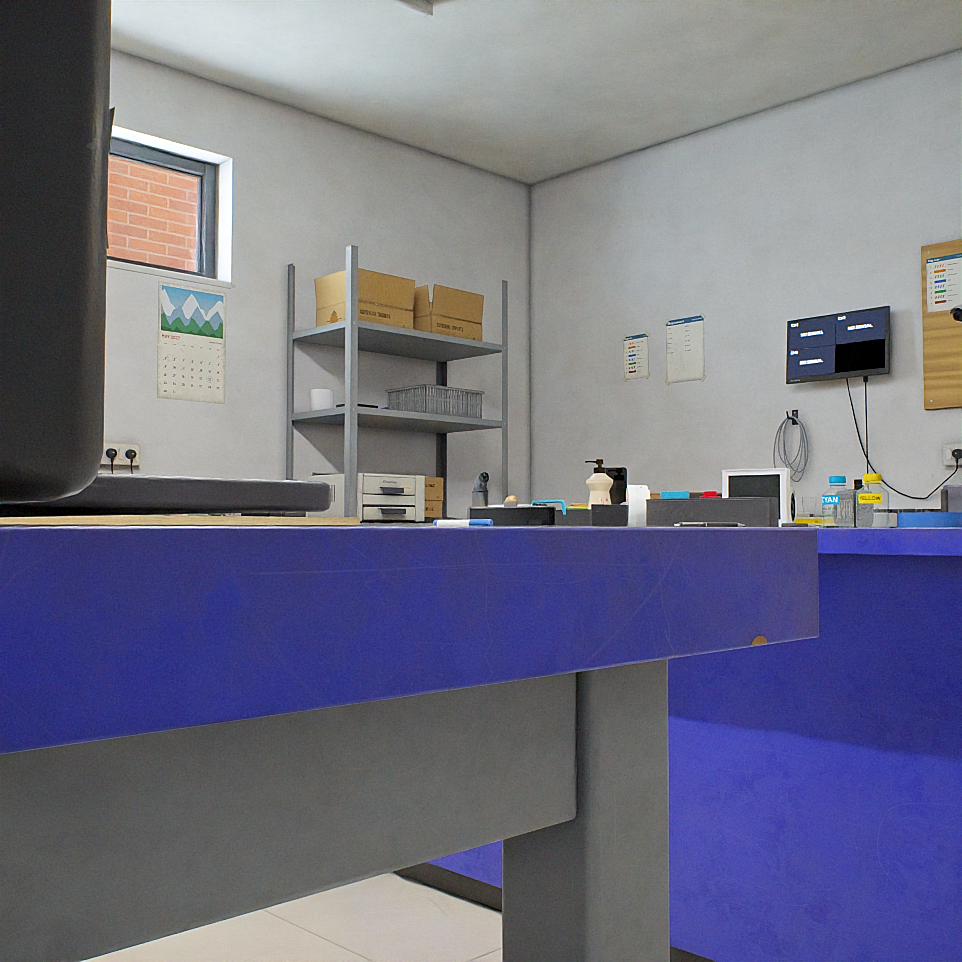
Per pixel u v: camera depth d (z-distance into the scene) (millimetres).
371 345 4715
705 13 3782
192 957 1871
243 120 4455
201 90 4320
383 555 183
